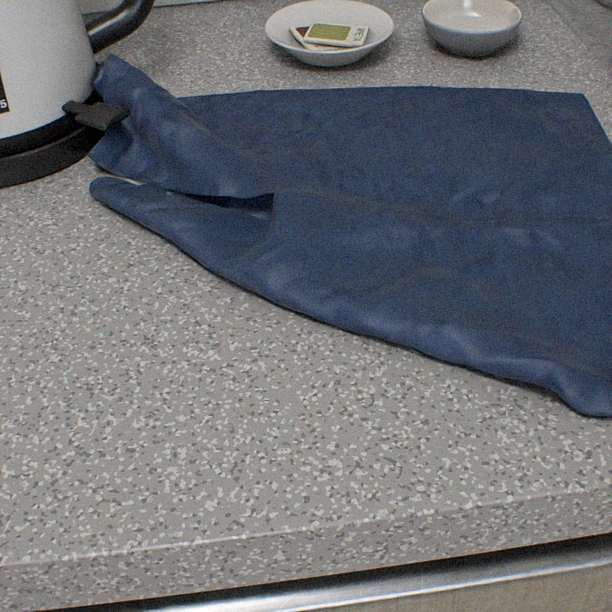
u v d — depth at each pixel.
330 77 0.747
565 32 0.803
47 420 0.470
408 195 0.610
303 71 0.756
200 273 0.558
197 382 0.488
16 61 0.604
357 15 0.799
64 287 0.552
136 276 0.558
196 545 0.412
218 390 0.483
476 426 0.458
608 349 0.493
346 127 0.679
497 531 0.438
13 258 0.576
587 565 0.474
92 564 0.412
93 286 0.552
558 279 0.539
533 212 0.590
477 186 0.614
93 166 0.655
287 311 0.529
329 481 0.435
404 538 0.431
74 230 0.596
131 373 0.495
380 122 0.684
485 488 0.429
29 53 0.608
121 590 0.428
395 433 0.457
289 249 0.537
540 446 0.447
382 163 0.641
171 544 0.411
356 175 0.628
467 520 0.429
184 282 0.552
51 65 0.624
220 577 0.431
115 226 0.598
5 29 0.590
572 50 0.775
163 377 0.492
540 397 0.472
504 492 0.427
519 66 0.754
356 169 0.634
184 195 0.617
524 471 0.436
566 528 0.445
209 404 0.476
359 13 0.799
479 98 0.709
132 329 0.521
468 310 0.506
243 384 0.486
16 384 0.491
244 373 0.492
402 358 0.497
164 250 0.577
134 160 0.650
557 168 0.630
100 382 0.490
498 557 0.474
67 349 0.511
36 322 0.529
